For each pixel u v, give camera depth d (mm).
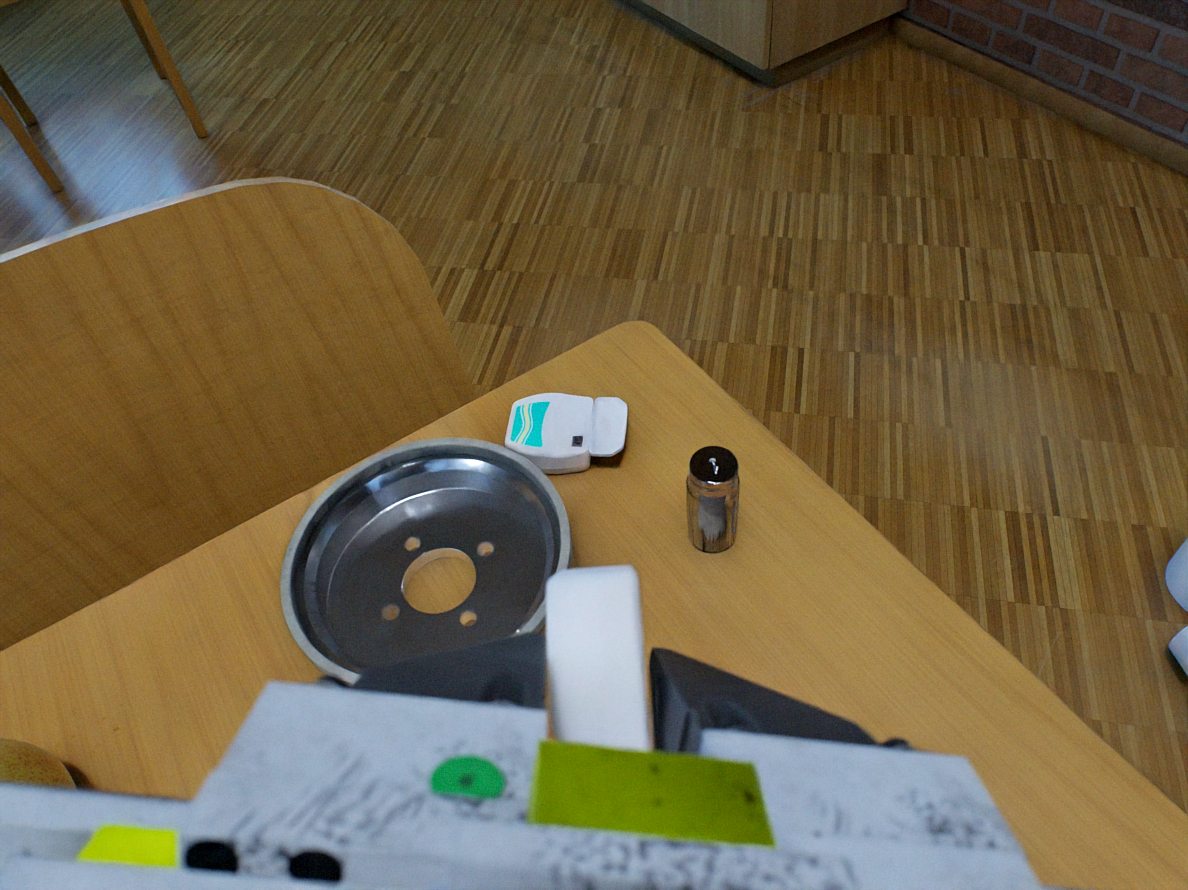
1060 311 1590
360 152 2133
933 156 1926
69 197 2113
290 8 2696
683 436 527
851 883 93
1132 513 1309
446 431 546
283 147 2178
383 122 2214
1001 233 1742
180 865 101
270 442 585
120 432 530
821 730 146
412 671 150
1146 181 1808
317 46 2516
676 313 1672
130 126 2309
